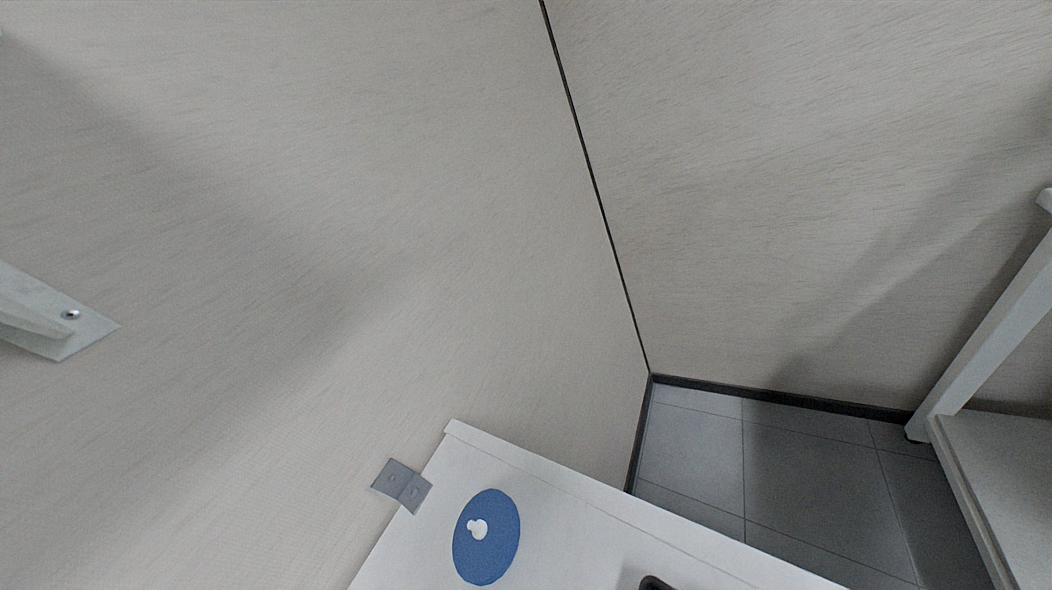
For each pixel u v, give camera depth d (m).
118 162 0.158
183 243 0.177
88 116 0.151
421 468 0.312
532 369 0.485
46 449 0.141
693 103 0.508
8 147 0.134
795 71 0.429
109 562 0.156
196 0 0.181
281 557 0.215
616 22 0.480
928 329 0.589
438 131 0.330
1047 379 0.556
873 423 0.797
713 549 0.165
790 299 0.678
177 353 0.175
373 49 0.271
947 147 0.413
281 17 0.215
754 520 0.757
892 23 0.364
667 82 0.504
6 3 0.134
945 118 0.397
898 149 0.436
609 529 0.193
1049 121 0.362
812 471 0.778
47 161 0.142
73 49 0.147
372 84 0.270
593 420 0.696
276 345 0.213
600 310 0.734
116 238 0.158
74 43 0.148
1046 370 0.546
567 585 0.181
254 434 0.203
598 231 0.724
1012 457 0.556
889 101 0.408
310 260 0.230
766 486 0.796
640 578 0.169
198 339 0.182
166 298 0.171
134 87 0.162
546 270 0.521
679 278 0.779
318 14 0.235
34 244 0.139
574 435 0.613
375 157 0.272
